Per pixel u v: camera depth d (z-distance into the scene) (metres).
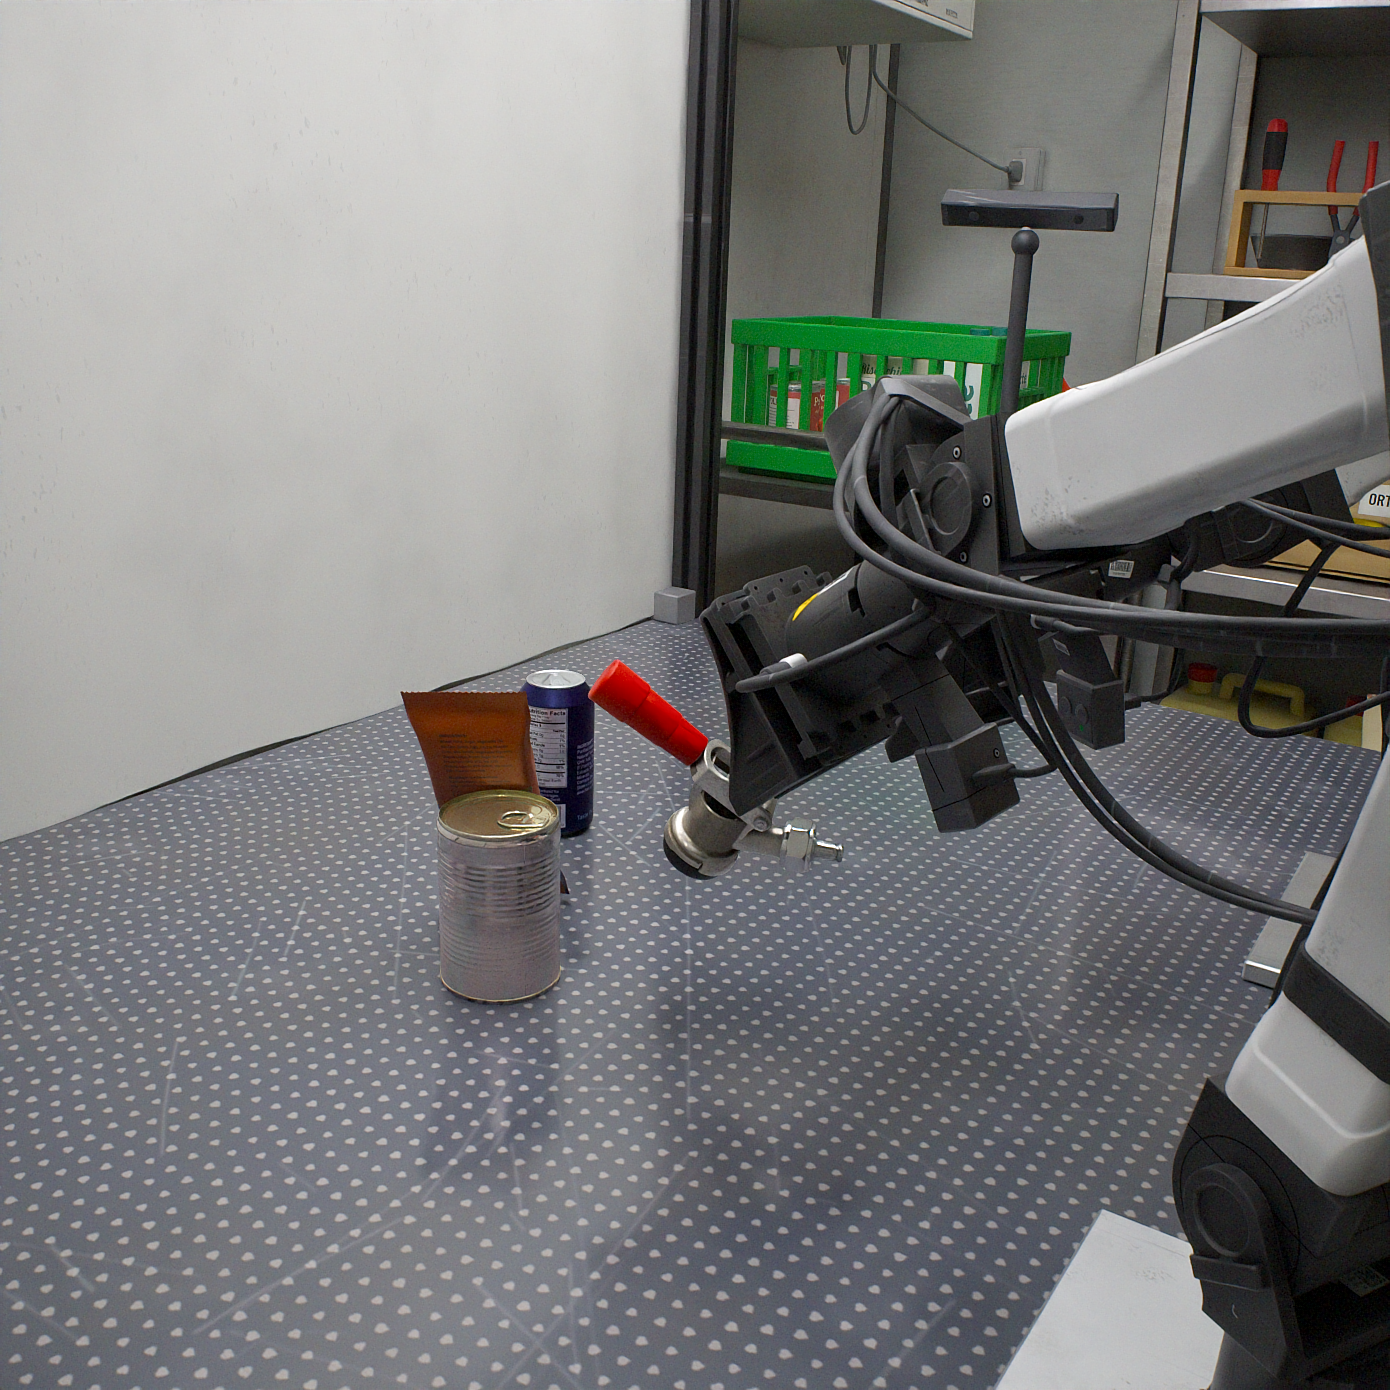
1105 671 0.819
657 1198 0.648
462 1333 0.561
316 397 1.161
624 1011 0.808
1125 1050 0.783
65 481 0.984
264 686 1.192
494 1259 0.604
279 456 1.147
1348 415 0.392
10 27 0.877
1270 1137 0.440
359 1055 0.753
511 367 1.364
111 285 0.985
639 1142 0.689
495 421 1.359
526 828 0.797
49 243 0.935
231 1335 0.554
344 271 1.156
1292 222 2.194
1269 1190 0.442
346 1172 0.657
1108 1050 0.783
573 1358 0.550
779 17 1.851
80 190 0.948
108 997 0.799
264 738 1.205
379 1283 0.587
